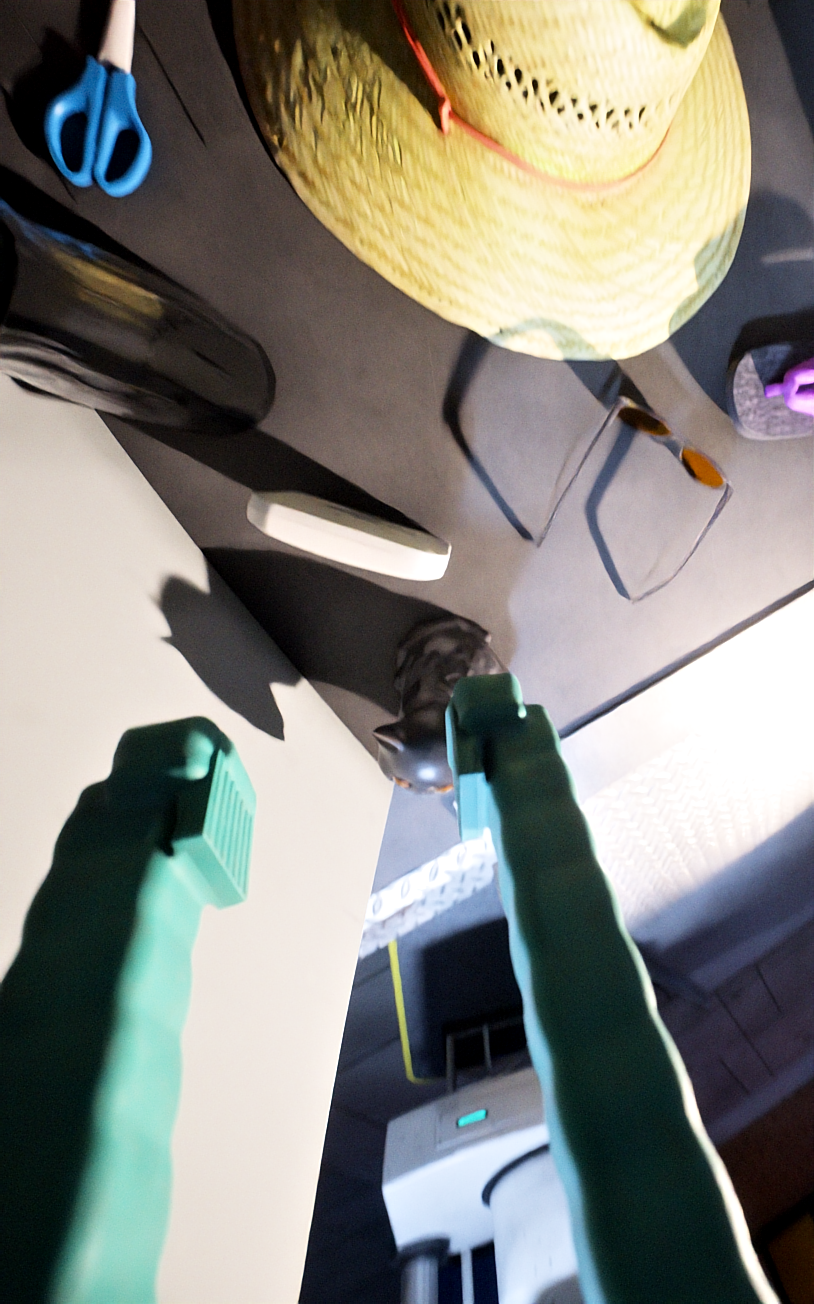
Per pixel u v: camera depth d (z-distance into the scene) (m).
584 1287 0.069
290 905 0.225
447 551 0.313
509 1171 0.550
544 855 0.120
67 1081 0.064
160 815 0.107
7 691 0.147
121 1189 0.059
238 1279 0.115
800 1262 2.826
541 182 0.276
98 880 0.091
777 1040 2.030
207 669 0.257
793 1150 2.656
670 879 0.741
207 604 0.285
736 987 1.748
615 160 0.265
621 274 0.328
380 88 0.238
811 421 0.414
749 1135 2.315
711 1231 0.065
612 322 0.346
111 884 0.091
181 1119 0.129
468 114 0.244
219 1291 0.110
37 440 0.208
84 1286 0.050
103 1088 0.065
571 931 0.105
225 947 0.179
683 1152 0.074
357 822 0.321
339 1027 0.209
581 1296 0.454
